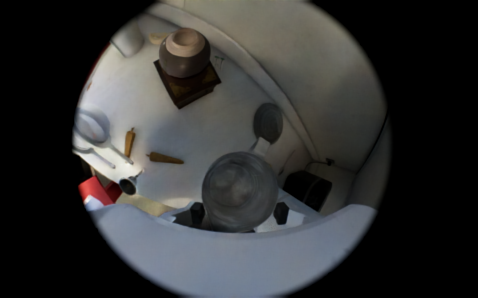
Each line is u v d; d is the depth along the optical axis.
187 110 0.296
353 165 0.398
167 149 0.289
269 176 0.107
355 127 0.219
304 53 0.164
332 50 0.103
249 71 0.340
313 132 0.479
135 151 0.237
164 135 0.278
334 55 0.109
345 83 0.144
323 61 0.146
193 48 0.124
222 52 0.293
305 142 0.626
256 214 0.094
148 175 0.268
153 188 0.281
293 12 0.077
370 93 0.092
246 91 0.374
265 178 0.120
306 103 0.335
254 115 0.412
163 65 0.134
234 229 0.068
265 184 0.121
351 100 0.165
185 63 0.139
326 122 0.338
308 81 0.239
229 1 0.097
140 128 0.236
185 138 0.311
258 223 0.071
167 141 0.285
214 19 0.164
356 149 0.288
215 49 0.282
